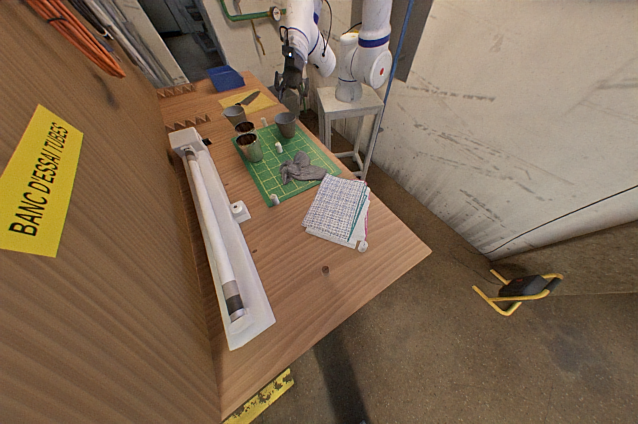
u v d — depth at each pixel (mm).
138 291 267
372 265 419
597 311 1114
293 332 350
